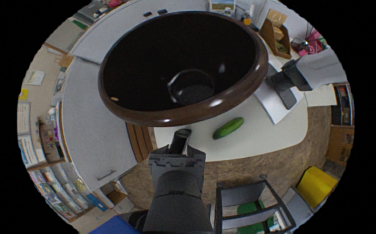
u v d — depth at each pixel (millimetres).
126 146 654
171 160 128
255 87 50
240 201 767
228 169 980
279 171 808
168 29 93
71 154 220
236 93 52
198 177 124
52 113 448
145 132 926
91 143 371
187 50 161
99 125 456
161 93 234
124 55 103
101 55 326
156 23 72
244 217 314
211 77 235
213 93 238
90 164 313
